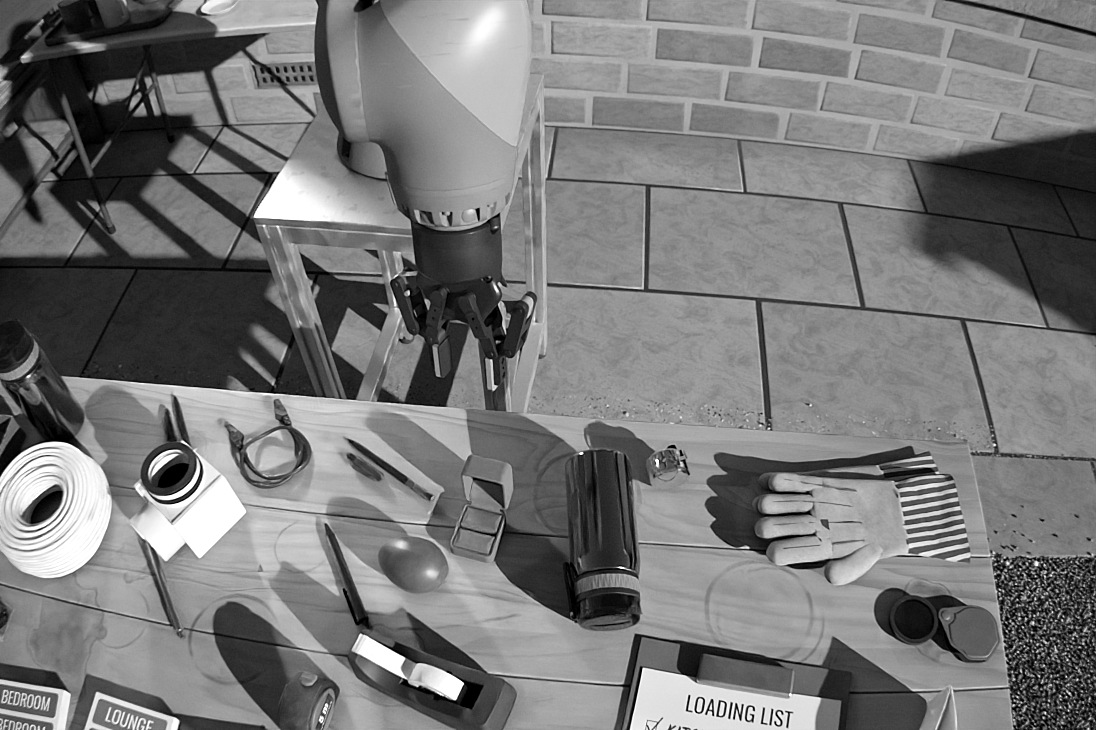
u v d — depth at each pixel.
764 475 0.909
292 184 1.234
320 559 0.869
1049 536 1.671
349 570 0.861
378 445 0.962
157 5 1.874
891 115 2.424
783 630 0.810
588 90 2.513
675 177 2.464
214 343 2.076
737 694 0.764
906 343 2.042
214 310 2.151
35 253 2.347
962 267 2.224
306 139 1.310
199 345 2.073
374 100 0.540
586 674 0.788
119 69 2.528
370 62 0.527
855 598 0.828
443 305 0.705
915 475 0.904
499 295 0.683
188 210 2.430
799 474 0.908
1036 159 2.442
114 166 2.617
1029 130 2.353
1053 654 1.495
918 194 2.436
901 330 2.070
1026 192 2.467
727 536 0.881
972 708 0.739
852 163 2.526
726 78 2.416
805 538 0.838
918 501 0.865
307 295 1.354
